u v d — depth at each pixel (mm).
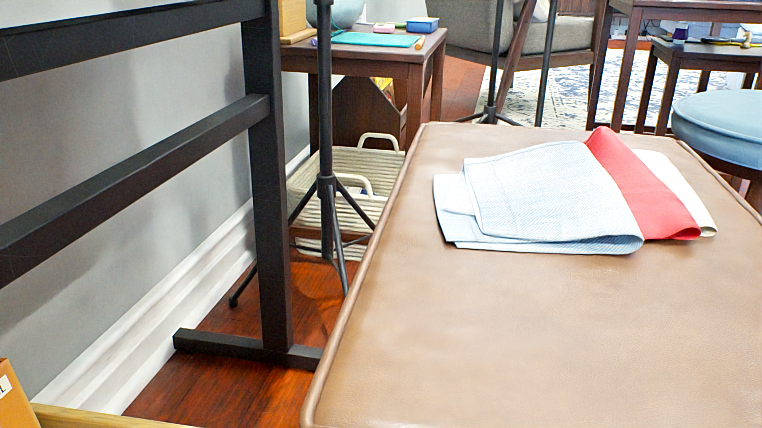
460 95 2959
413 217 489
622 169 522
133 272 958
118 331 906
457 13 2447
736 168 810
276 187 873
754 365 318
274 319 968
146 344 987
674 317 356
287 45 1149
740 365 317
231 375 991
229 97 1231
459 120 2296
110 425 545
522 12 2310
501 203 480
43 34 409
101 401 882
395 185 559
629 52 1613
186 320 1102
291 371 1004
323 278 1289
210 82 1145
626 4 1700
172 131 1029
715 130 807
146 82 940
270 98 821
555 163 527
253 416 906
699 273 407
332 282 1274
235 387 964
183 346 1032
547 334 338
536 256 425
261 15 764
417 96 1131
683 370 312
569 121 2523
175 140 615
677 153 657
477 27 2373
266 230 906
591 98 2144
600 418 282
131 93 904
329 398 295
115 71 862
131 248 945
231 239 1295
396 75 1126
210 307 1167
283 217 900
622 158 531
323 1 892
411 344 333
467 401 292
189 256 1125
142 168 541
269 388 964
